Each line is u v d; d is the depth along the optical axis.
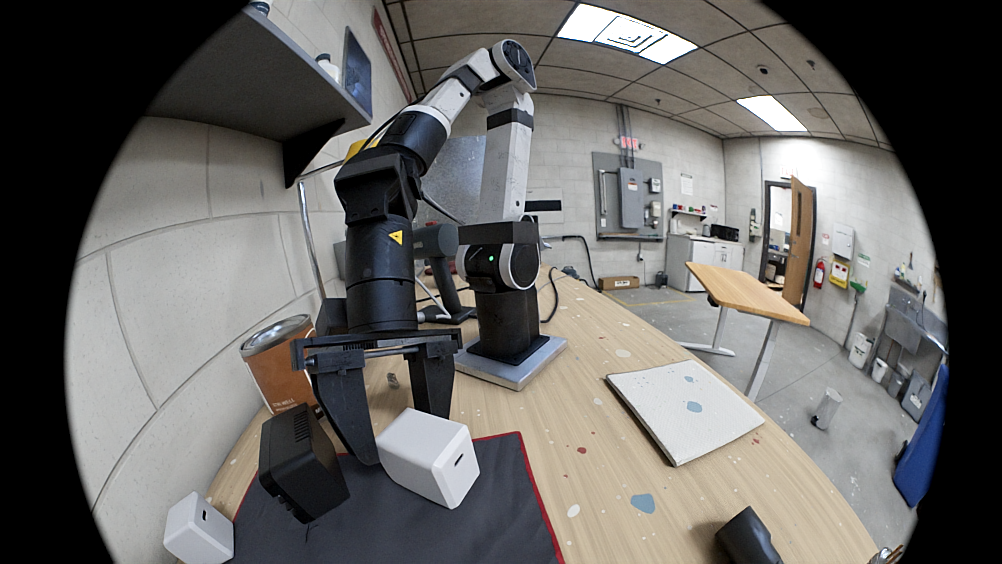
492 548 0.158
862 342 1.158
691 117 2.311
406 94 1.528
